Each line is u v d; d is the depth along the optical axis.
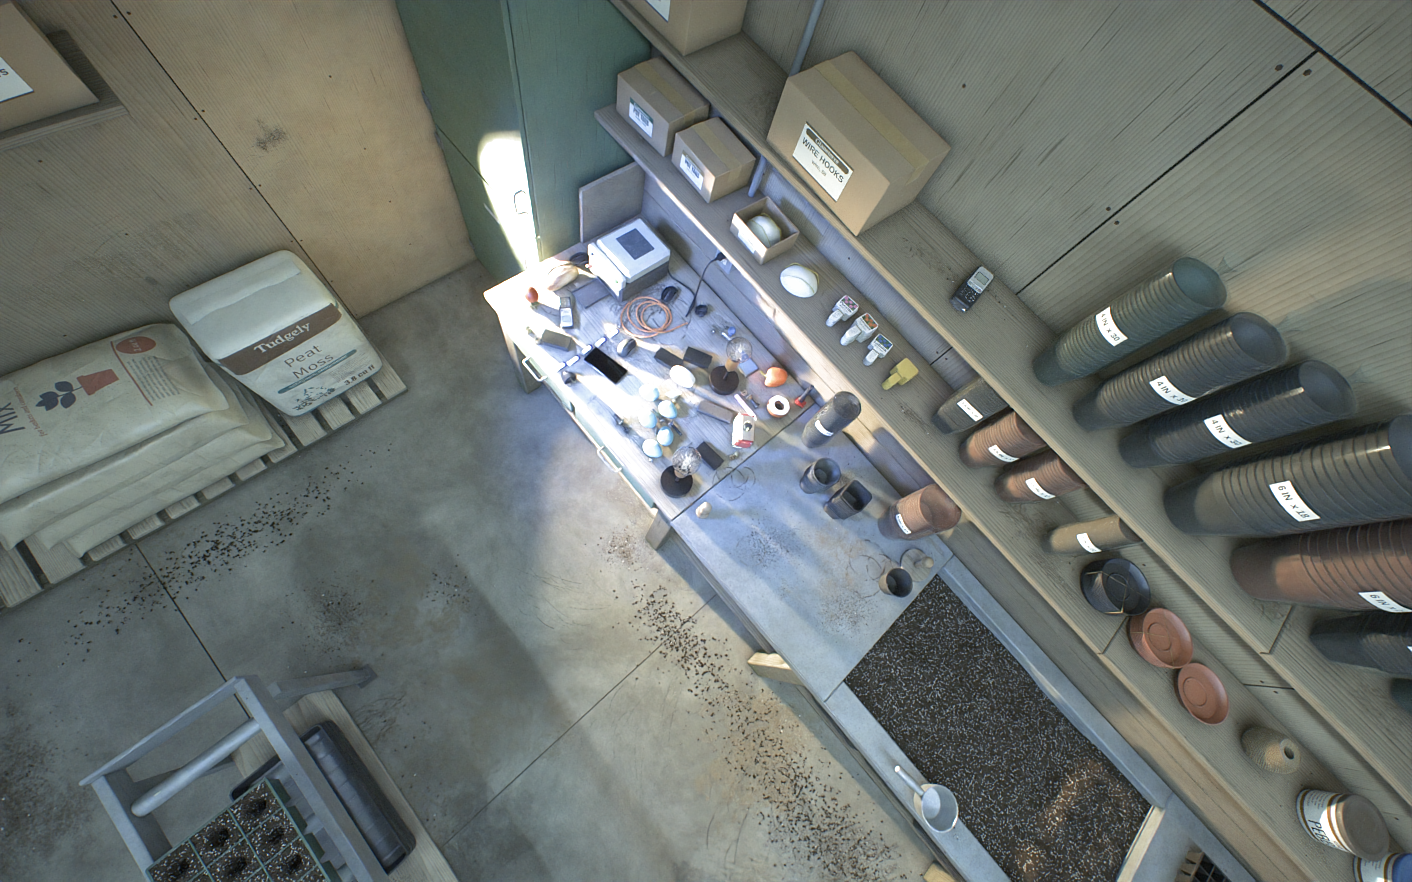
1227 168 0.936
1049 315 1.315
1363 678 1.147
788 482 2.111
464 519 2.642
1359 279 0.899
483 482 2.721
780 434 2.177
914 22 1.166
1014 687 2.064
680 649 2.627
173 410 1.990
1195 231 1.015
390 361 2.843
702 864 2.338
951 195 1.326
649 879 2.284
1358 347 0.947
